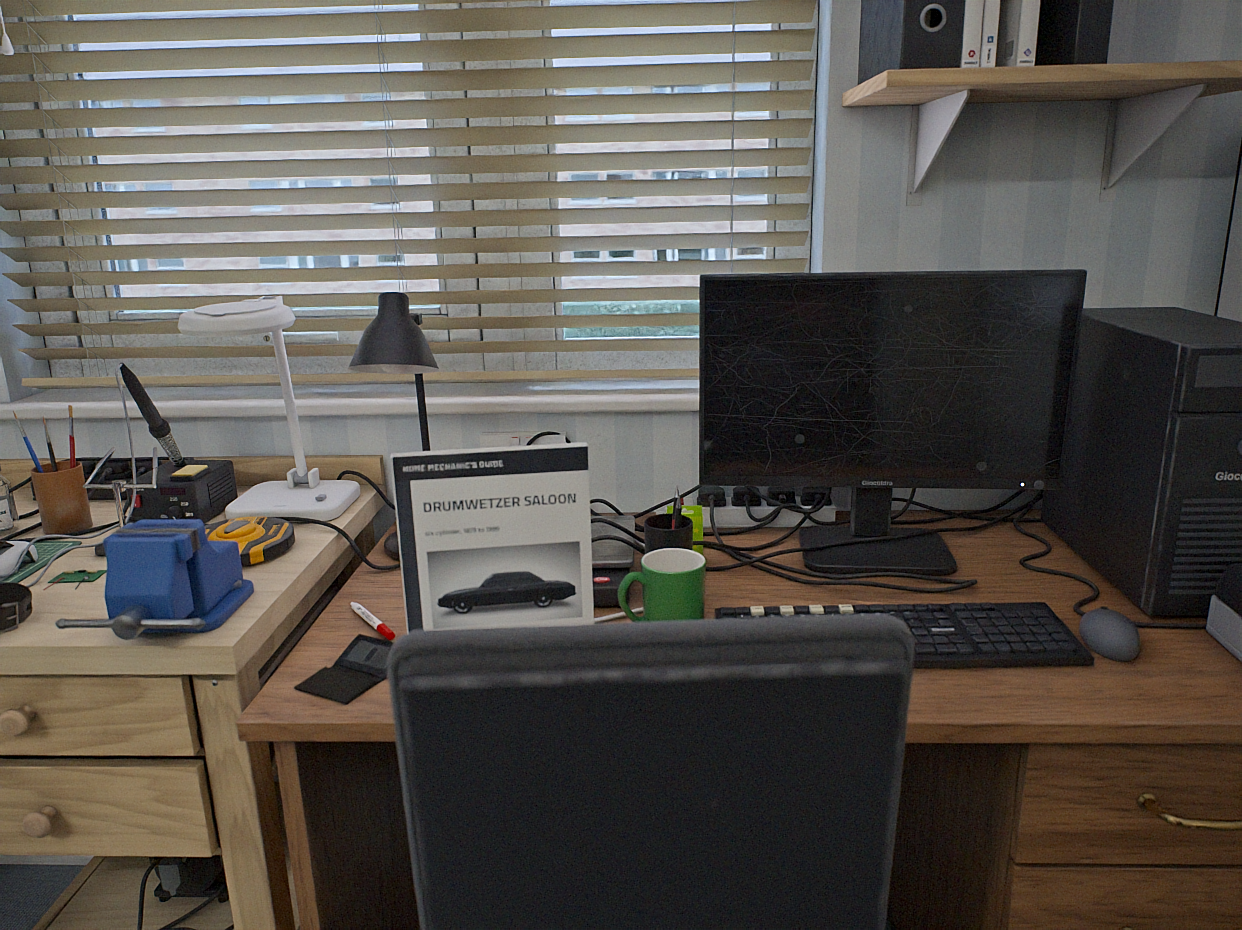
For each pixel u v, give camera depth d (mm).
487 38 1462
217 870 1484
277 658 1374
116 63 1516
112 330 1642
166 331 1647
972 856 1206
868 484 1413
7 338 1637
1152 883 1065
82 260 1625
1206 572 1178
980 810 1174
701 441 1422
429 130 1505
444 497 1026
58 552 1284
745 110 1514
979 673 1085
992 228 1499
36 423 1652
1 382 1633
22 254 1603
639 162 1528
